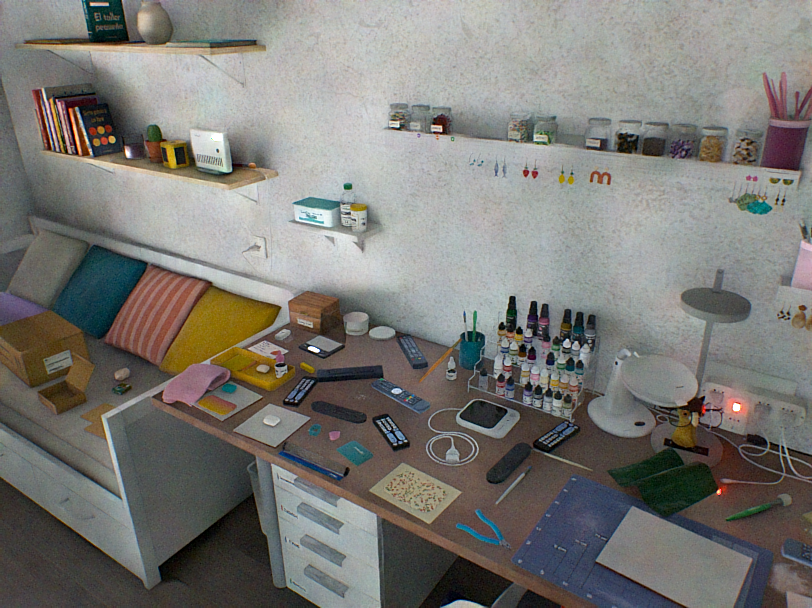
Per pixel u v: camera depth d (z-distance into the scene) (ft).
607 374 6.165
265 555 7.562
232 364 6.772
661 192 5.288
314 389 6.350
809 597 4.037
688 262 5.364
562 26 5.268
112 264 9.816
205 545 7.719
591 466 5.221
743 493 4.906
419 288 7.112
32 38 9.668
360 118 6.750
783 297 4.742
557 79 5.443
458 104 6.050
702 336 5.516
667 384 5.066
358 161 6.968
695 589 4.062
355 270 7.569
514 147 5.529
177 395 6.139
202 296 8.886
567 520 4.661
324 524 6.015
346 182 7.169
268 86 7.323
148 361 8.854
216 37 7.513
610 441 5.518
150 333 8.798
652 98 5.074
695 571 4.192
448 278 6.837
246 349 7.126
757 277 5.101
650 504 4.786
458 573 7.278
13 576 7.335
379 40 6.289
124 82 8.786
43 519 8.159
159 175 7.770
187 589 7.133
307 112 7.131
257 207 8.151
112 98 9.067
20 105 10.549
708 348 5.219
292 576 6.867
